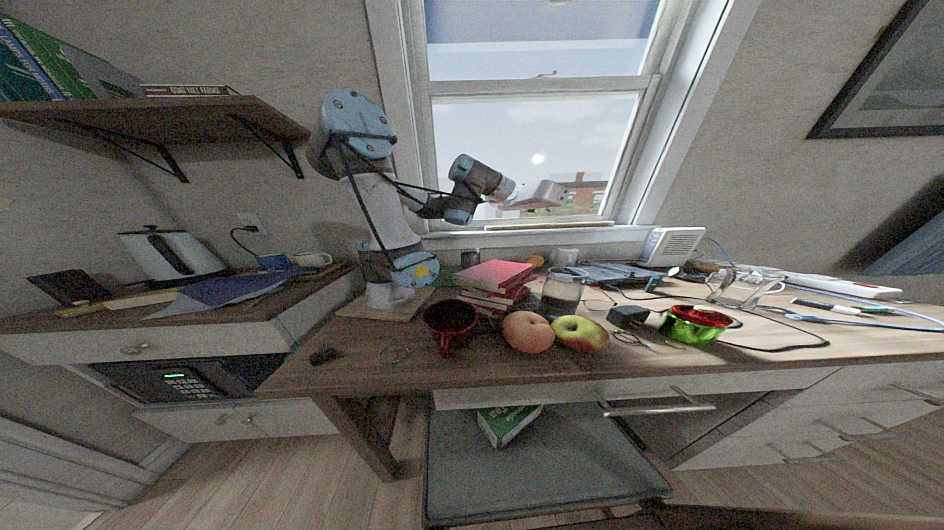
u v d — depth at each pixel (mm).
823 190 710
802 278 466
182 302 412
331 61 489
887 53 508
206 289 428
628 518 275
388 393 312
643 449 587
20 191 430
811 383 290
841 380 289
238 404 543
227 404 545
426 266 303
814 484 513
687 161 641
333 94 167
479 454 329
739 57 516
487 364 263
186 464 612
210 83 501
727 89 549
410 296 446
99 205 527
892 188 716
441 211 378
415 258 282
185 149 570
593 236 753
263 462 609
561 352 280
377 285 406
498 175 353
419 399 798
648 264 634
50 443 432
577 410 394
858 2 473
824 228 791
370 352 297
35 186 446
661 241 591
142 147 563
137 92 447
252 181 620
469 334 274
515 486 288
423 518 276
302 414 565
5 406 399
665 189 670
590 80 586
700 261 648
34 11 430
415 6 519
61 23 440
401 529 467
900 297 1021
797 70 534
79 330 356
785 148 633
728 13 465
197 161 586
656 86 600
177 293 427
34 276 402
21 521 505
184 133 499
